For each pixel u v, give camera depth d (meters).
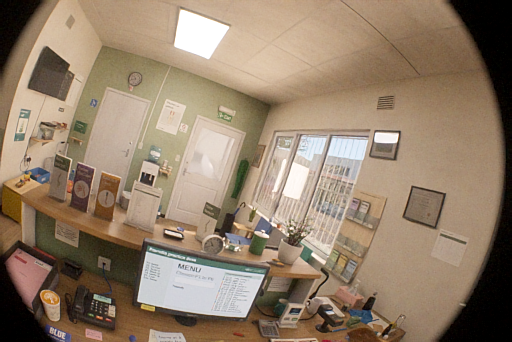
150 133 4.309
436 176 1.391
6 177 1.695
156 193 1.085
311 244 2.715
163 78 4.254
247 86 4.283
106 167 4.085
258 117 4.967
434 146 1.465
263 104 4.970
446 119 1.372
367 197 2.043
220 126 4.737
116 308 0.803
